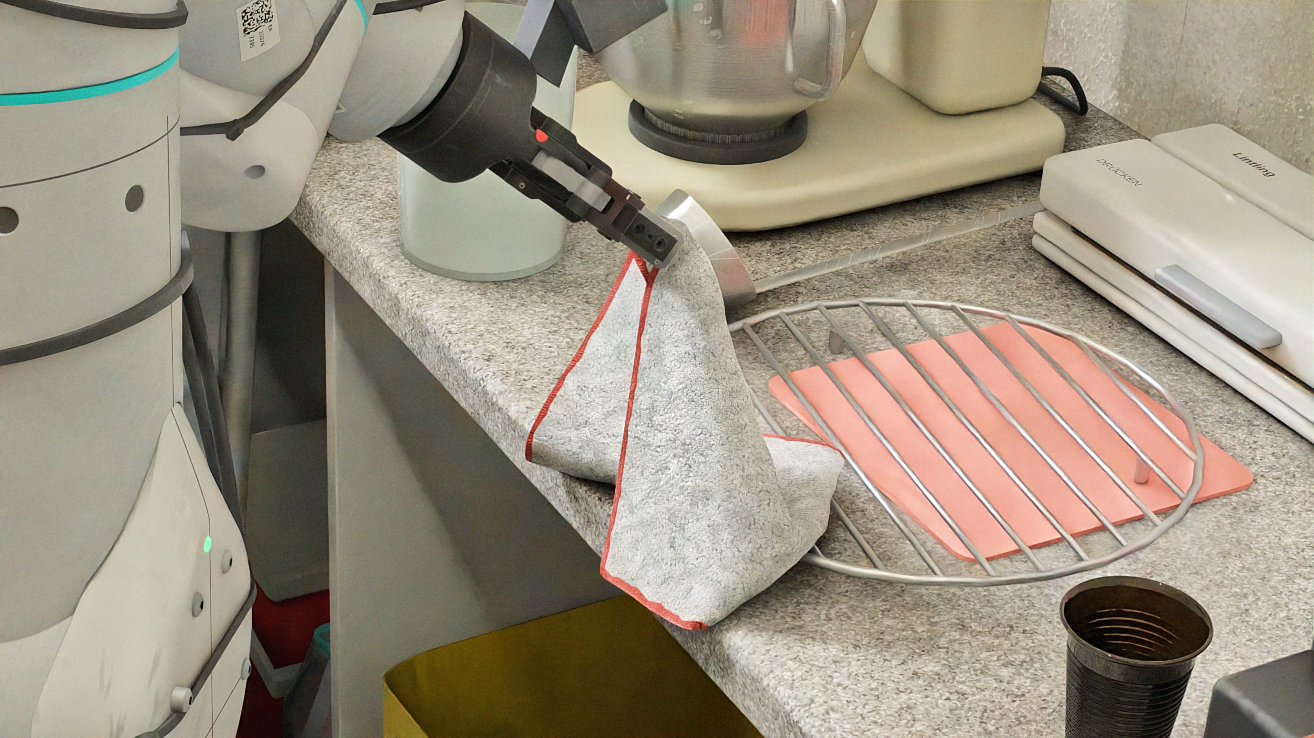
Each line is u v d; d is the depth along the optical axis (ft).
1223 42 5.777
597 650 6.849
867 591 4.323
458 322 5.092
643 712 7.049
